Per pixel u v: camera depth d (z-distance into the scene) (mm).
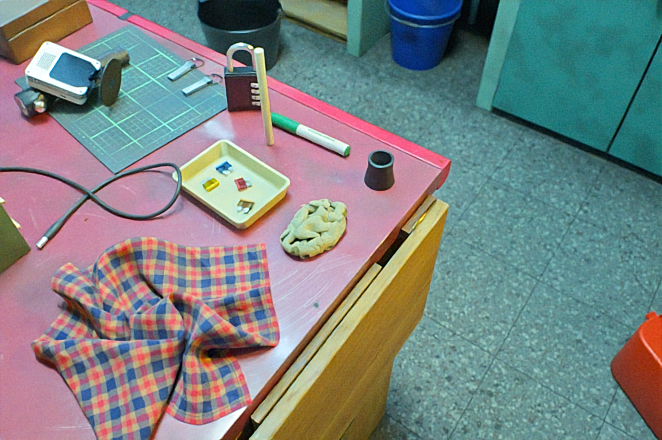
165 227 692
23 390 557
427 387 1445
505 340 1532
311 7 2523
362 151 782
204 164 750
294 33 2496
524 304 1606
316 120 824
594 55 1750
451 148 2022
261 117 828
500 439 1362
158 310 557
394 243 749
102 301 584
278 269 652
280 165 763
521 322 1568
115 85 832
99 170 755
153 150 776
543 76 1903
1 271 646
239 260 655
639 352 1334
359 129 812
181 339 550
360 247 674
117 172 750
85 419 539
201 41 2451
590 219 1810
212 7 2287
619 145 1896
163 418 541
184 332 554
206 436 530
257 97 815
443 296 1621
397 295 732
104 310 582
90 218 701
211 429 534
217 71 899
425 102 2190
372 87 2251
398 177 750
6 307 618
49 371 570
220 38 2131
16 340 592
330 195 728
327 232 668
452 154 2002
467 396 1431
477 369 1478
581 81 1832
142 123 812
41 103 796
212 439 528
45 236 672
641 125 1802
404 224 727
